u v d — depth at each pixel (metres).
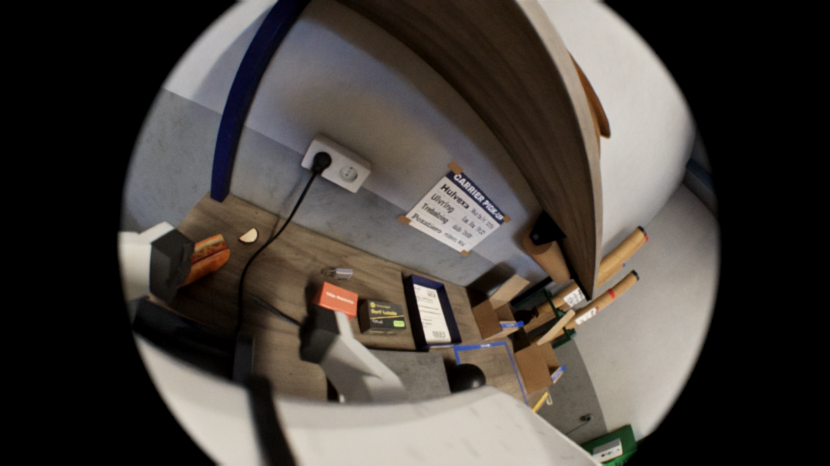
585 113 0.092
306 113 0.287
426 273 0.767
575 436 0.875
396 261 0.674
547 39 0.056
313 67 0.226
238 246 0.307
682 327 0.540
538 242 0.585
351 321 0.416
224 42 0.105
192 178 0.265
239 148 0.281
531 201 0.585
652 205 0.868
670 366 0.494
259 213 0.392
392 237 0.585
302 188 0.403
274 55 0.180
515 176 0.499
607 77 0.257
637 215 0.896
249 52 0.135
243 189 0.351
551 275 0.802
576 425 0.946
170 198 0.257
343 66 0.241
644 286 1.036
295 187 0.396
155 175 0.186
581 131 0.104
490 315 0.754
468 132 0.388
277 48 0.172
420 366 0.406
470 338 0.686
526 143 0.251
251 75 0.167
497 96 0.189
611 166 0.515
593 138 0.109
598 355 1.176
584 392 1.094
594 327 1.333
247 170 0.324
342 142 0.353
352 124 0.330
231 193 0.345
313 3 0.128
